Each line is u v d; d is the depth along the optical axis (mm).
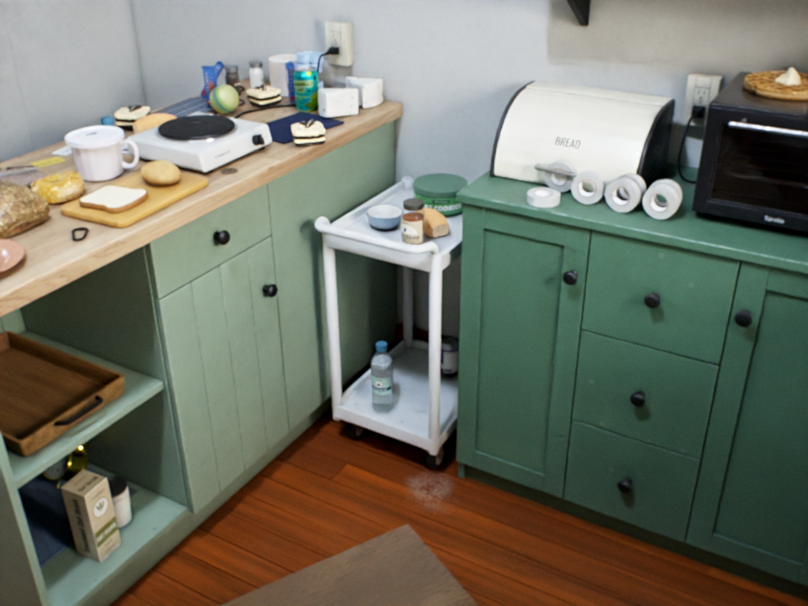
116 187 1834
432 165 2529
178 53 2851
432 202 2330
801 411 1813
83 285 1970
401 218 2152
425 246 2036
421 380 2634
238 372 2160
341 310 2523
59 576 1950
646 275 1854
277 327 2260
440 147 2489
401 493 2375
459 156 2469
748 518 1989
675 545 2159
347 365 2633
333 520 2284
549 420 2155
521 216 1950
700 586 2074
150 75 2959
